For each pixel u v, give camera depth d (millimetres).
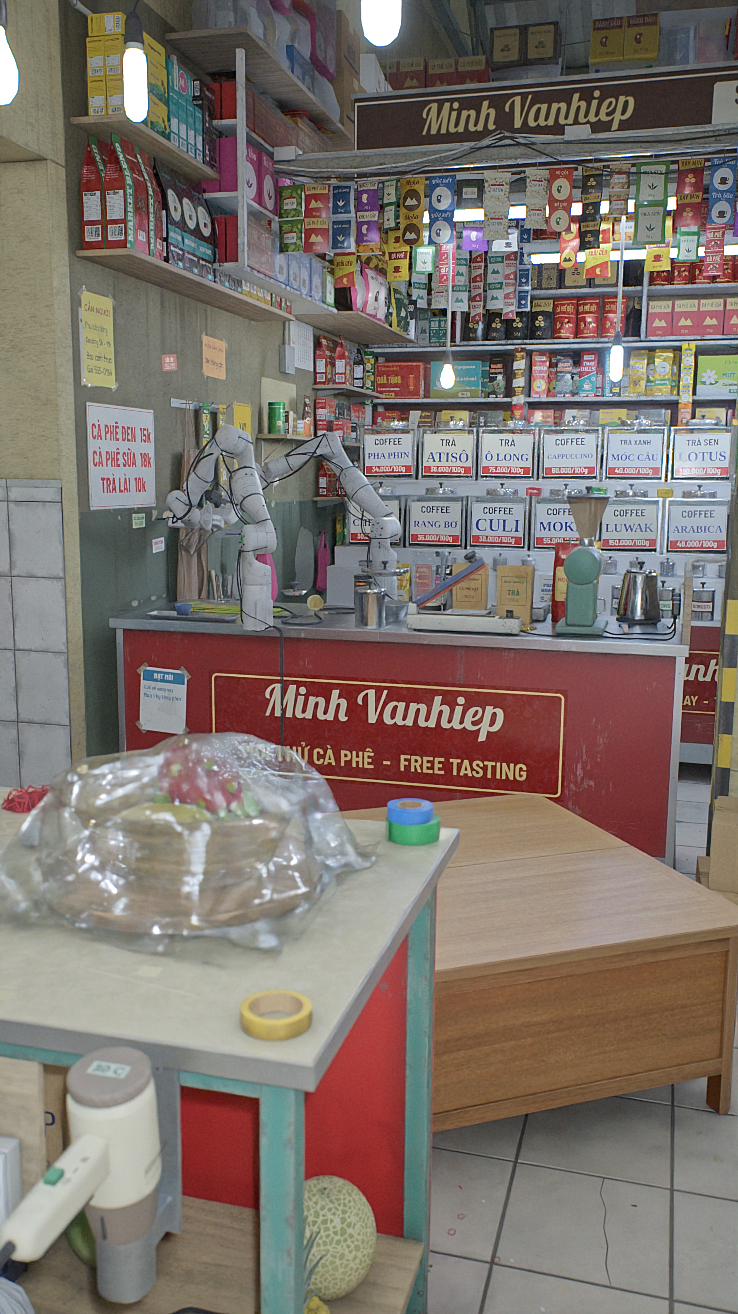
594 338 6546
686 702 5000
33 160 3507
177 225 3947
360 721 3650
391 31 1477
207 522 4023
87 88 3688
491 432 6751
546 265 6548
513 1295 1885
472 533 5398
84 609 3834
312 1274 1439
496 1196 2137
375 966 1236
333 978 1202
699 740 5012
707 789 4902
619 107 4726
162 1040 1070
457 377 6744
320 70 5202
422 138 4957
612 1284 1914
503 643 3452
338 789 3710
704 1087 2524
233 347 4978
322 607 4154
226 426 3700
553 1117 2398
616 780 3457
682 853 4070
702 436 5281
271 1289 1113
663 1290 1902
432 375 6783
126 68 2536
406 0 7528
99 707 3972
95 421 3833
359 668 3622
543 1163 2240
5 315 3613
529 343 6666
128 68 2534
